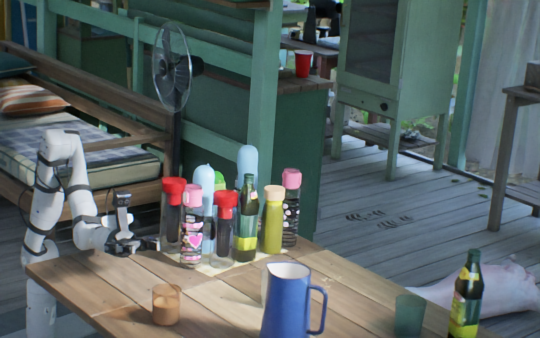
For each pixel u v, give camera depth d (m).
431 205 5.395
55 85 5.400
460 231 5.027
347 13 5.790
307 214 4.587
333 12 6.175
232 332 2.224
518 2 5.472
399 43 5.498
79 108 5.196
